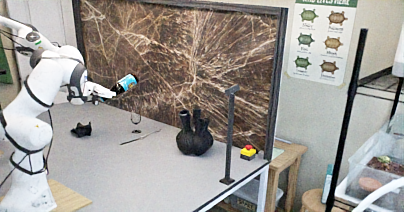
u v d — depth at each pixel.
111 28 2.475
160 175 1.735
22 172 1.279
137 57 2.415
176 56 2.213
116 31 2.455
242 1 2.440
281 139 2.510
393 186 1.140
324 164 2.445
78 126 2.157
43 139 1.228
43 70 1.287
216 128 2.208
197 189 1.635
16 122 1.214
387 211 1.230
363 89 2.137
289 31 2.304
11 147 1.894
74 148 1.949
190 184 1.674
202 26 2.030
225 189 1.657
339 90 2.226
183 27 2.111
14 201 1.270
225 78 2.051
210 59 2.070
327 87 2.266
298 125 2.473
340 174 2.396
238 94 2.034
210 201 1.566
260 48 1.863
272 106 1.884
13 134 1.207
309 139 2.455
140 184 1.635
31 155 1.262
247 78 1.966
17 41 1.829
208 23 2.001
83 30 2.658
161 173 1.756
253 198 2.429
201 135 1.950
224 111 2.130
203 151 1.963
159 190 1.598
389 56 1.997
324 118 2.342
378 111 2.124
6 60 2.645
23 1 2.583
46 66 1.296
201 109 2.040
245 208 2.602
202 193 1.605
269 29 1.801
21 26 1.842
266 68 1.879
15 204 1.265
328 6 2.110
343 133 1.188
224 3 1.857
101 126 2.309
